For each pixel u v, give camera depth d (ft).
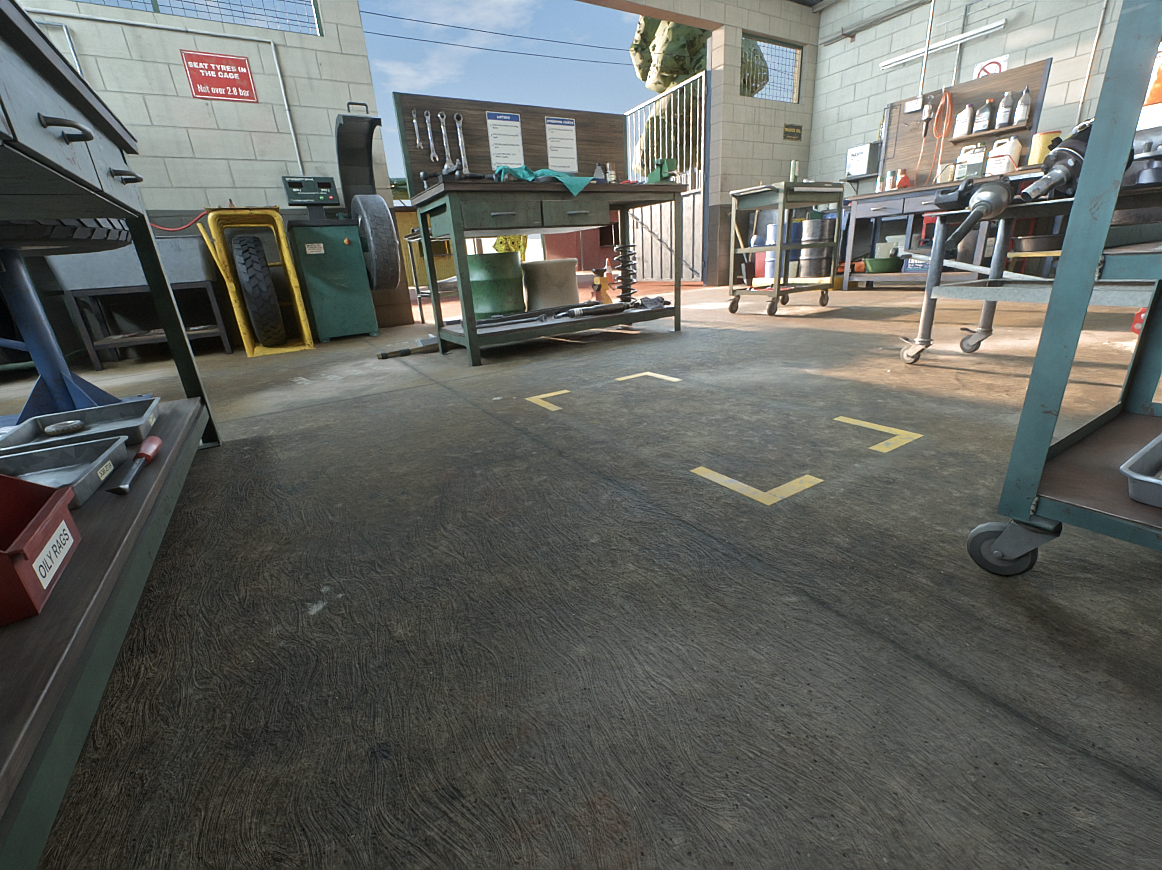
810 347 7.905
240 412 6.449
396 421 5.565
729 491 3.403
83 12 10.649
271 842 1.473
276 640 2.302
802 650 2.029
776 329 9.833
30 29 2.403
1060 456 2.456
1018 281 6.176
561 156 10.068
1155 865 1.275
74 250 7.042
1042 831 1.364
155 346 12.672
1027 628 2.057
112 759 1.773
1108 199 1.752
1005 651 1.953
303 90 12.932
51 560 1.936
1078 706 1.709
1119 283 5.334
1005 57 16.908
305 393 7.259
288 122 12.937
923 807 1.441
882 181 15.795
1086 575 2.342
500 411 5.658
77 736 1.448
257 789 1.631
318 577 2.764
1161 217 5.861
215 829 1.520
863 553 2.626
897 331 8.713
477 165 9.260
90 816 1.584
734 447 4.150
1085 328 7.831
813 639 2.081
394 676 2.047
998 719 1.684
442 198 7.729
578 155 10.256
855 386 5.627
